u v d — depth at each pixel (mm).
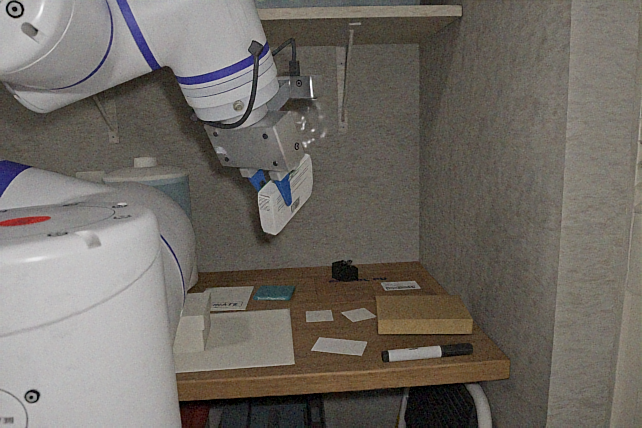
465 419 789
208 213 1136
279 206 577
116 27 384
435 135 1004
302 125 1111
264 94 472
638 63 532
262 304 933
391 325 718
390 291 966
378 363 687
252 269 1168
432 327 714
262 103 474
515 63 630
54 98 416
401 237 1175
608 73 511
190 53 428
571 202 535
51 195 420
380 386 674
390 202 1157
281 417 1013
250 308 915
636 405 572
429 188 1069
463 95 829
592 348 572
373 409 1259
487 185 745
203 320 729
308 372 669
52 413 233
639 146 543
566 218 539
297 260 1170
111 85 439
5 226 268
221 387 660
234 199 1133
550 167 557
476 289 812
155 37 408
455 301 778
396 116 1120
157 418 285
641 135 540
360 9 796
